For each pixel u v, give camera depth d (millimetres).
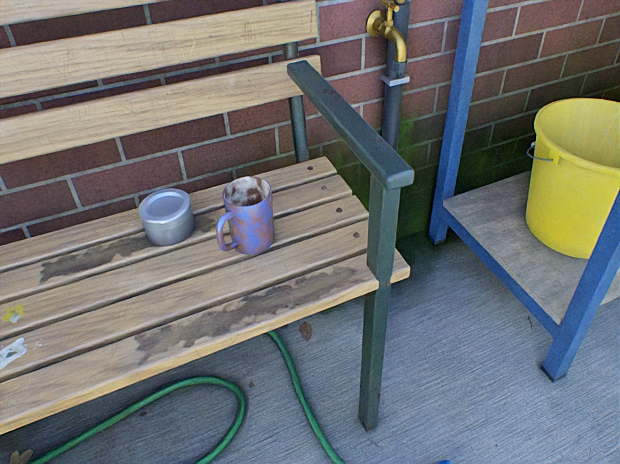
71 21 789
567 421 1013
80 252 793
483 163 1429
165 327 672
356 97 1108
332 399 1065
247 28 816
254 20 815
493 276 1329
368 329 824
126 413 1040
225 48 814
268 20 824
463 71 1108
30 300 717
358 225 826
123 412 1039
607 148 1209
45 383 611
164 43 773
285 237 808
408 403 1053
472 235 1238
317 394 1075
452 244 1430
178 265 765
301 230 820
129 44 753
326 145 1147
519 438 989
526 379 1089
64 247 803
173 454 982
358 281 729
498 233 1217
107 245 804
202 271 762
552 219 1121
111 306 704
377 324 797
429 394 1068
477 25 1051
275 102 1027
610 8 1296
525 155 1493
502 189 1355
